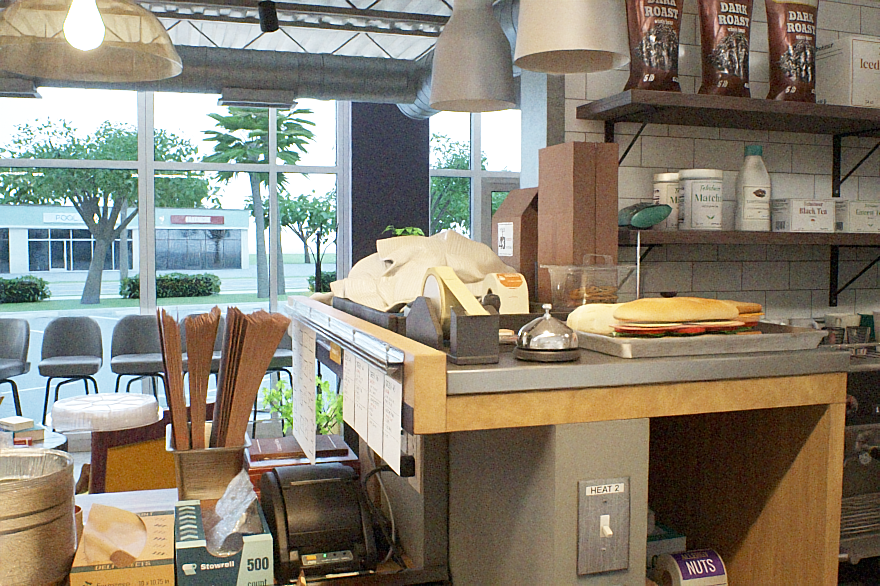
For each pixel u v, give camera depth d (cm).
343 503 140.2
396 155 691.1
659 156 210.3
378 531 150.2
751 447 126.6
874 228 203.9
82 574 120.4
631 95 178.0
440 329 104.7
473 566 126.0
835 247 228.1
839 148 226.7
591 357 104.9
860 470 194.0
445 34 163.3
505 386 95.9
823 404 112.1
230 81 436.7
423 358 92.7
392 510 141.6
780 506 120.4
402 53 615.4
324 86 451.4
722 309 110.2
